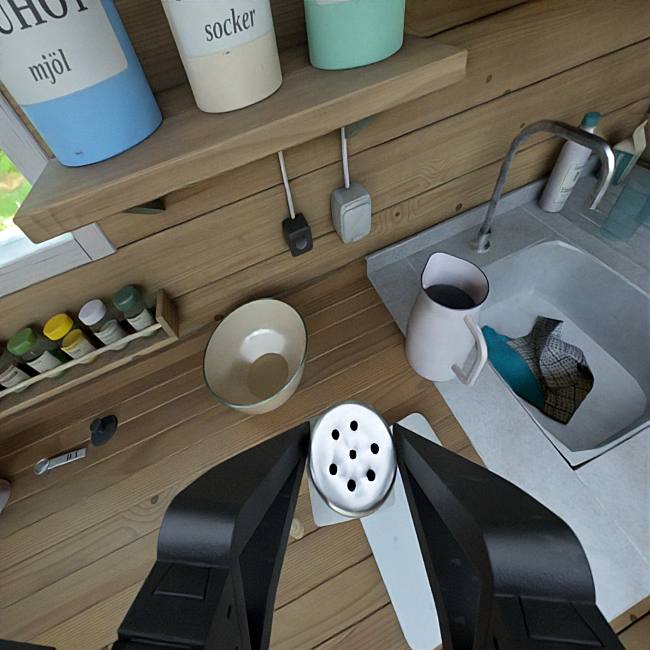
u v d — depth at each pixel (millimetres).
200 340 648
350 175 550
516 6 476
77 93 226
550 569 55
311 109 248
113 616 415
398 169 581
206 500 70
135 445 561
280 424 537
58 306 500
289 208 546
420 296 468
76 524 496
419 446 103
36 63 209
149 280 532
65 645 405
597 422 585
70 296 497
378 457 117
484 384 516
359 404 125
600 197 439
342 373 575
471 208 736
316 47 297
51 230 233
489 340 714
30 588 452
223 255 556
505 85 552
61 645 406
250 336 621
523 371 657
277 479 93
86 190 227
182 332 636
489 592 57
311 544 425
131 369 626
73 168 261
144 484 515
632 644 885
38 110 229
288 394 494
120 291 500
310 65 324
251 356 616
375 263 705
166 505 489
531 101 597
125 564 449
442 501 78
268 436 527
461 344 457
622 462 419
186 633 53
